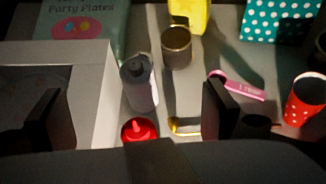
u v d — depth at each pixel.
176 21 0.641
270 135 0.106
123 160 0.071
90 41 0.532
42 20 0.682
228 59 0.642
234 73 0.629
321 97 0.530
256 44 0.648
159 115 0.614
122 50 0.654
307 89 0.544
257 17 0.586
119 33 0.647
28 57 0.534
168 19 0.696
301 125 0.565
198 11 0.602
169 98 0.625
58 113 0.124
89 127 0.473
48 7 0.694
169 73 0.646
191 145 0.078
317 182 0.062
